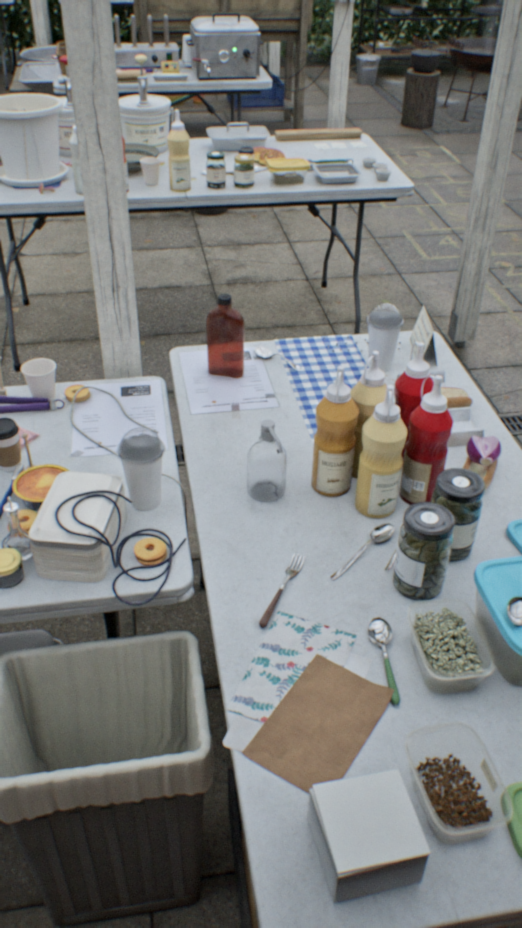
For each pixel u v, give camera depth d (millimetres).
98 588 1476
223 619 1422
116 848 1533
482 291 3535
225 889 1781
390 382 2059
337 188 3213
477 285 3513
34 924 1716
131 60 4780
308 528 1615
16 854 1834
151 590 1475
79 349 3652
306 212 5056
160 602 1494
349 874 1000
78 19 1606
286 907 1039
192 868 1643
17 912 1735
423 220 4984
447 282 4280
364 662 1351
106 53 1650
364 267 4414
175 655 1613
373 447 1542
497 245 4691
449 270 4402
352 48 8639
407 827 1046
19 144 3055
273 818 1134
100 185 1804
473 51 6996
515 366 3610
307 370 2096
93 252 1891
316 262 4456
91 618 2393
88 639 2330
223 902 1759
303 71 6086
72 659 1571
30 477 1664
